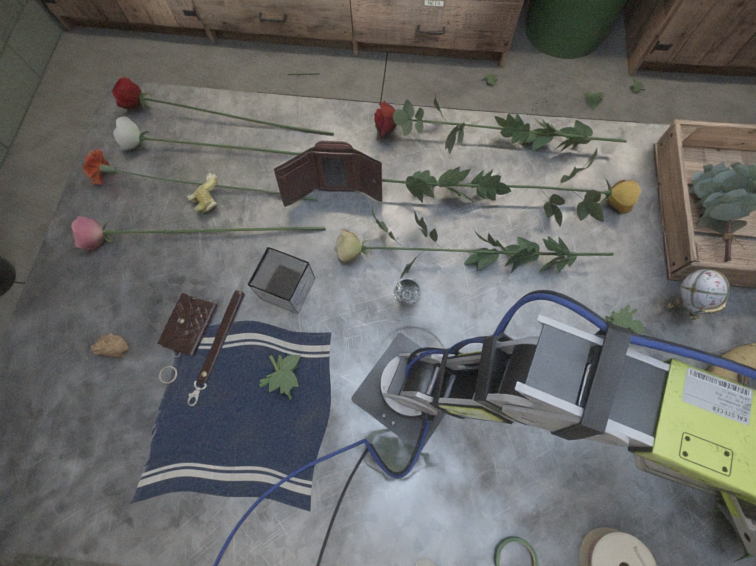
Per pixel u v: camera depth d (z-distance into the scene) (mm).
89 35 2249
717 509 681
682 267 797
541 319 336
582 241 859
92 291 835
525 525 698
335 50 2206
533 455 732
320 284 835
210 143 944
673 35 1898
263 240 867
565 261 811
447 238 864
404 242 863
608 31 2226
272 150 919
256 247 862
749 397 315
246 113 969
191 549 692
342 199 896
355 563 683
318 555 687
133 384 777
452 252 854
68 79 2158
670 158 862
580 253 810
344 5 1926
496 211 883
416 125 895
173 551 692
